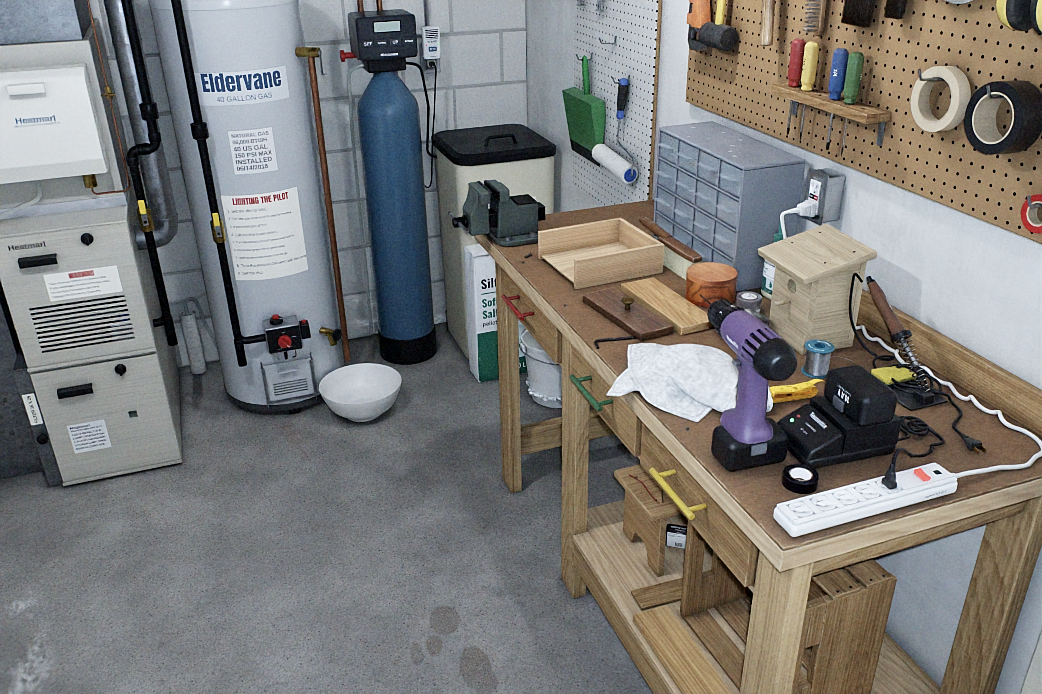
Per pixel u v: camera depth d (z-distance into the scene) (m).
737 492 1.408
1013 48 1.450
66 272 2.638
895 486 1.358
